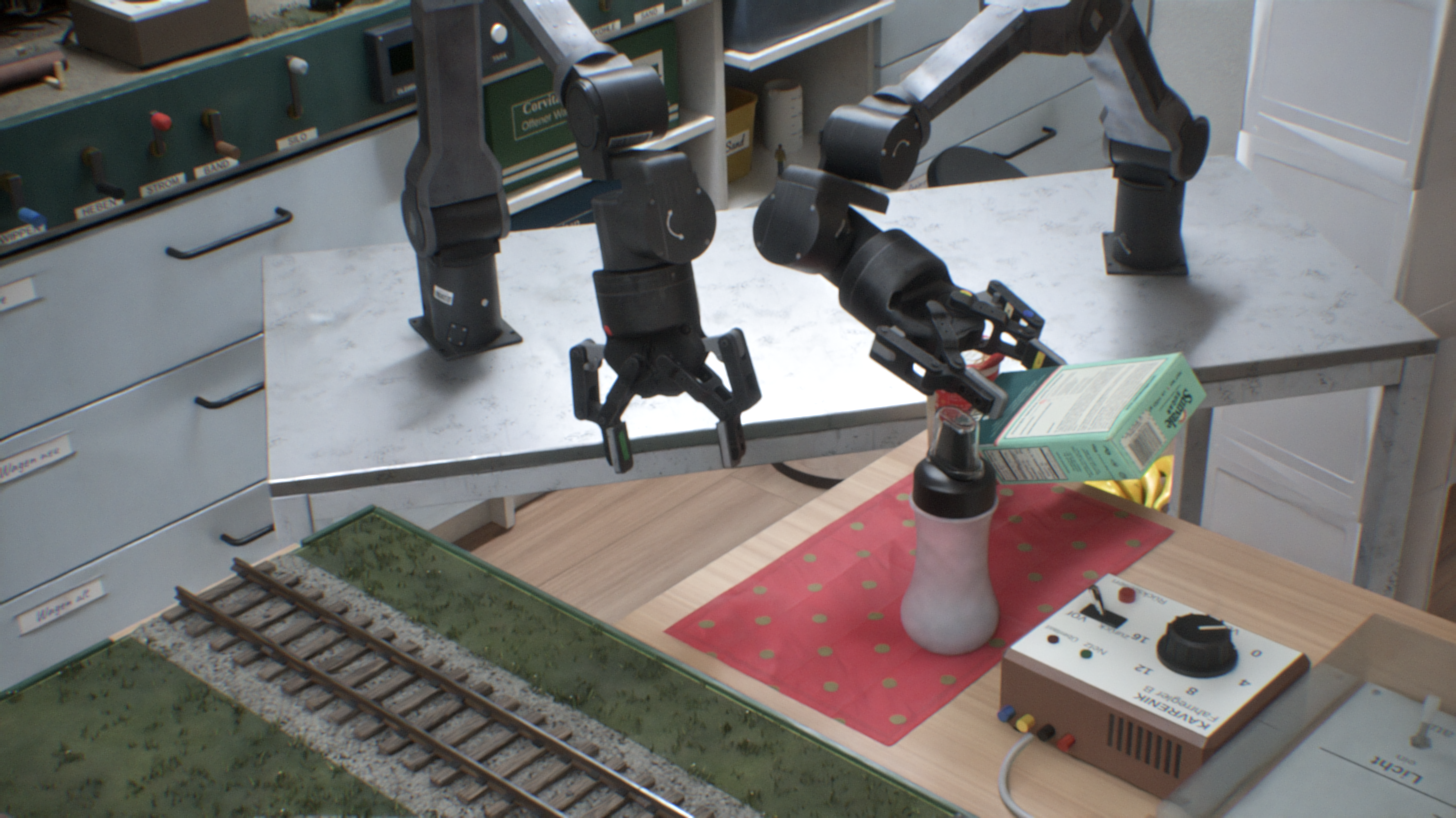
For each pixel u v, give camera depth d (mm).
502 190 1857
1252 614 1526
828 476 3226
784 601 1549
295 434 1775
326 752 1325
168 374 2565
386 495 1738
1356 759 1313
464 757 1292
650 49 3083
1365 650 1485
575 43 1518
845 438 1805
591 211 3107
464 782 1292
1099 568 1580
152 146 2427
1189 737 1301
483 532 3151
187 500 2652
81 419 2493
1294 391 1881
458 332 1895
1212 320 1924
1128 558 1592
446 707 1351
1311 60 2466
